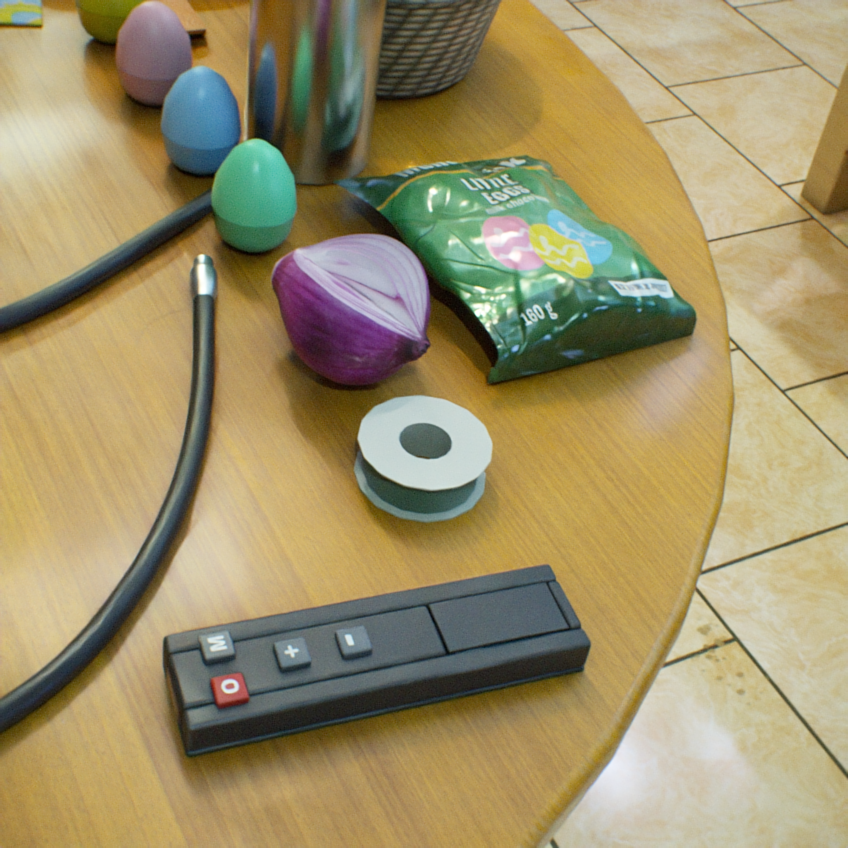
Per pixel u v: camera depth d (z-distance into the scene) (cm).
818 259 218.2
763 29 276.4
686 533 62.6
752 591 164.0
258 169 70.0
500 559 59.9
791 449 183.8
